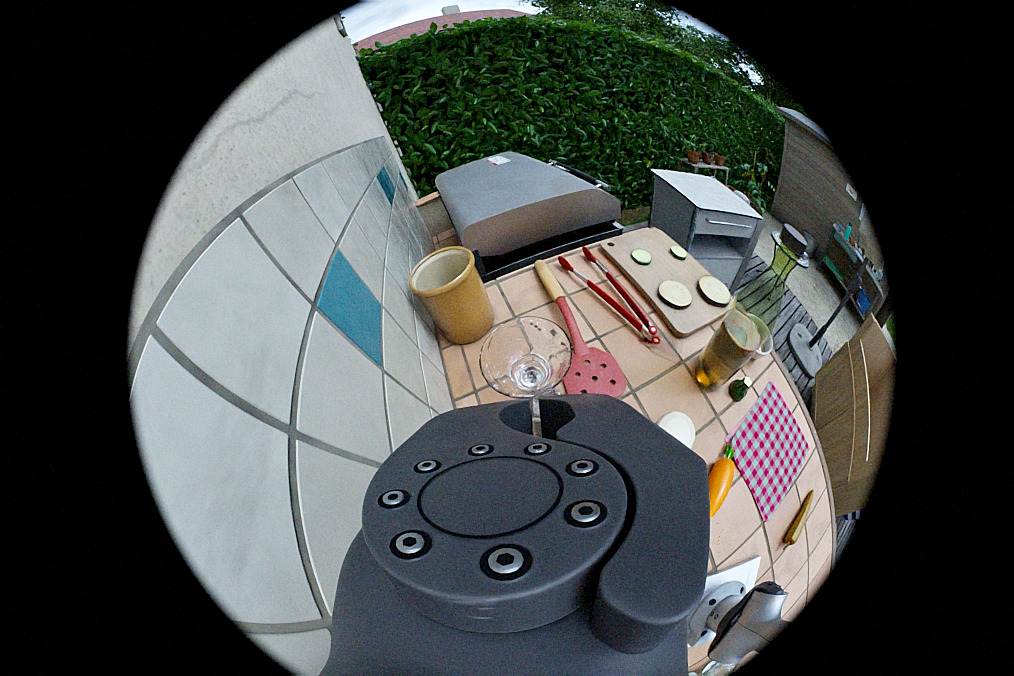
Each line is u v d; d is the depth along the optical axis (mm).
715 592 138
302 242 136
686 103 1055
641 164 1756
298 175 126
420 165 1368
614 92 1088
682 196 721
